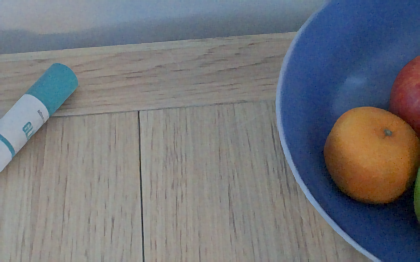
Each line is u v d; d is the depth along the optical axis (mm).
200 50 823
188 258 703
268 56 816
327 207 655
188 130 773
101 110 788
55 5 836
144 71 811
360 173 662
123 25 857
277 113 667
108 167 754
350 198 691
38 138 773
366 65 756
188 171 749
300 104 701
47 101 768
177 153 759
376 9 756
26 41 863
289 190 735
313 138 704
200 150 760
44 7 836
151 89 799
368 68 756
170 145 764
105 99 794
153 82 804
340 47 743
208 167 750
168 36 870
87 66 817
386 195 671
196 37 873
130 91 799
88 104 792
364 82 752
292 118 684
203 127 774
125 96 796
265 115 779
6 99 798
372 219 684
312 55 721
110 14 847
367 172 660
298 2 851
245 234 713
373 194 669
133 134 772
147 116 783
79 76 811
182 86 800
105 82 805
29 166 757
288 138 661
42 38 861
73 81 785
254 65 811
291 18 864
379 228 679
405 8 766
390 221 689
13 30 852
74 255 707
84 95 798
